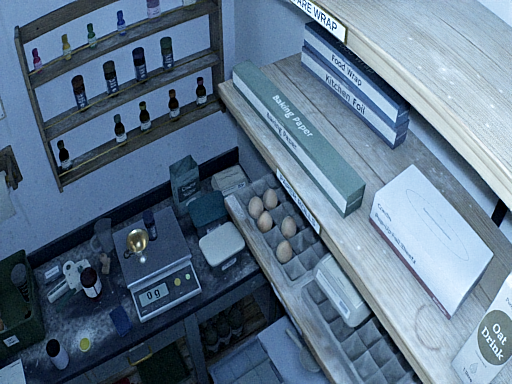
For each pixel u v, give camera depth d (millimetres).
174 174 1698
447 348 533
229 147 1881
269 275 1012
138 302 1419
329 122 861
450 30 486
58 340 1349
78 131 1387
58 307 1403
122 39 1229
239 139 1857
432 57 434
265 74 970
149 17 1278
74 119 1277
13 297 1440
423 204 632
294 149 774
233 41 1584
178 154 1729
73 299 1467
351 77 843
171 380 2026
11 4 999
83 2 1141
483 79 413
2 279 1411
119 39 1230
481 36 486
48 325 1384
